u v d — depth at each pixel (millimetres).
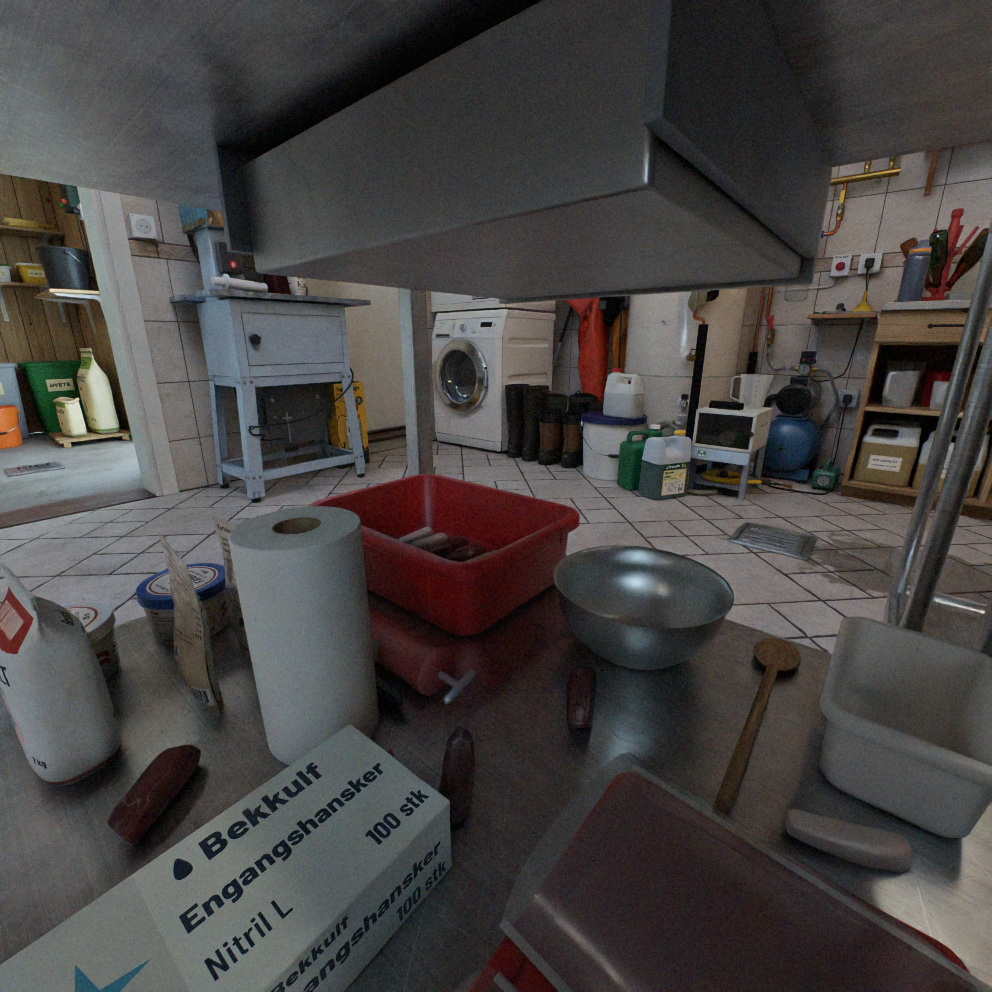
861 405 1981
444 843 343
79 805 404
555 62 247
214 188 583
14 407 3219
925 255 1762
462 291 688
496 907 332
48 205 3578
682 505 2016
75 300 3454
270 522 435
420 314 923
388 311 3080
